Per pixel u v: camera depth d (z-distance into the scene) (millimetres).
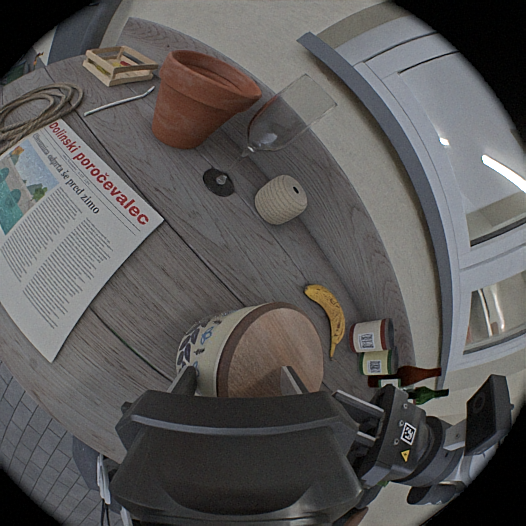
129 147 216
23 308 102
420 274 343
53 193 139
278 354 152
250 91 220
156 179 235
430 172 272
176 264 227
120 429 58
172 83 145
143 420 59
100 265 168
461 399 431
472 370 408
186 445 51
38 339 106
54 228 139
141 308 190
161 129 226
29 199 116
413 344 477
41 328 112
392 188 280
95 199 174
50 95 112
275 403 77
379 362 382
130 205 201
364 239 357
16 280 100
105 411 131
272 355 148
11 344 83
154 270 209
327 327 379
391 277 369
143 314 190
